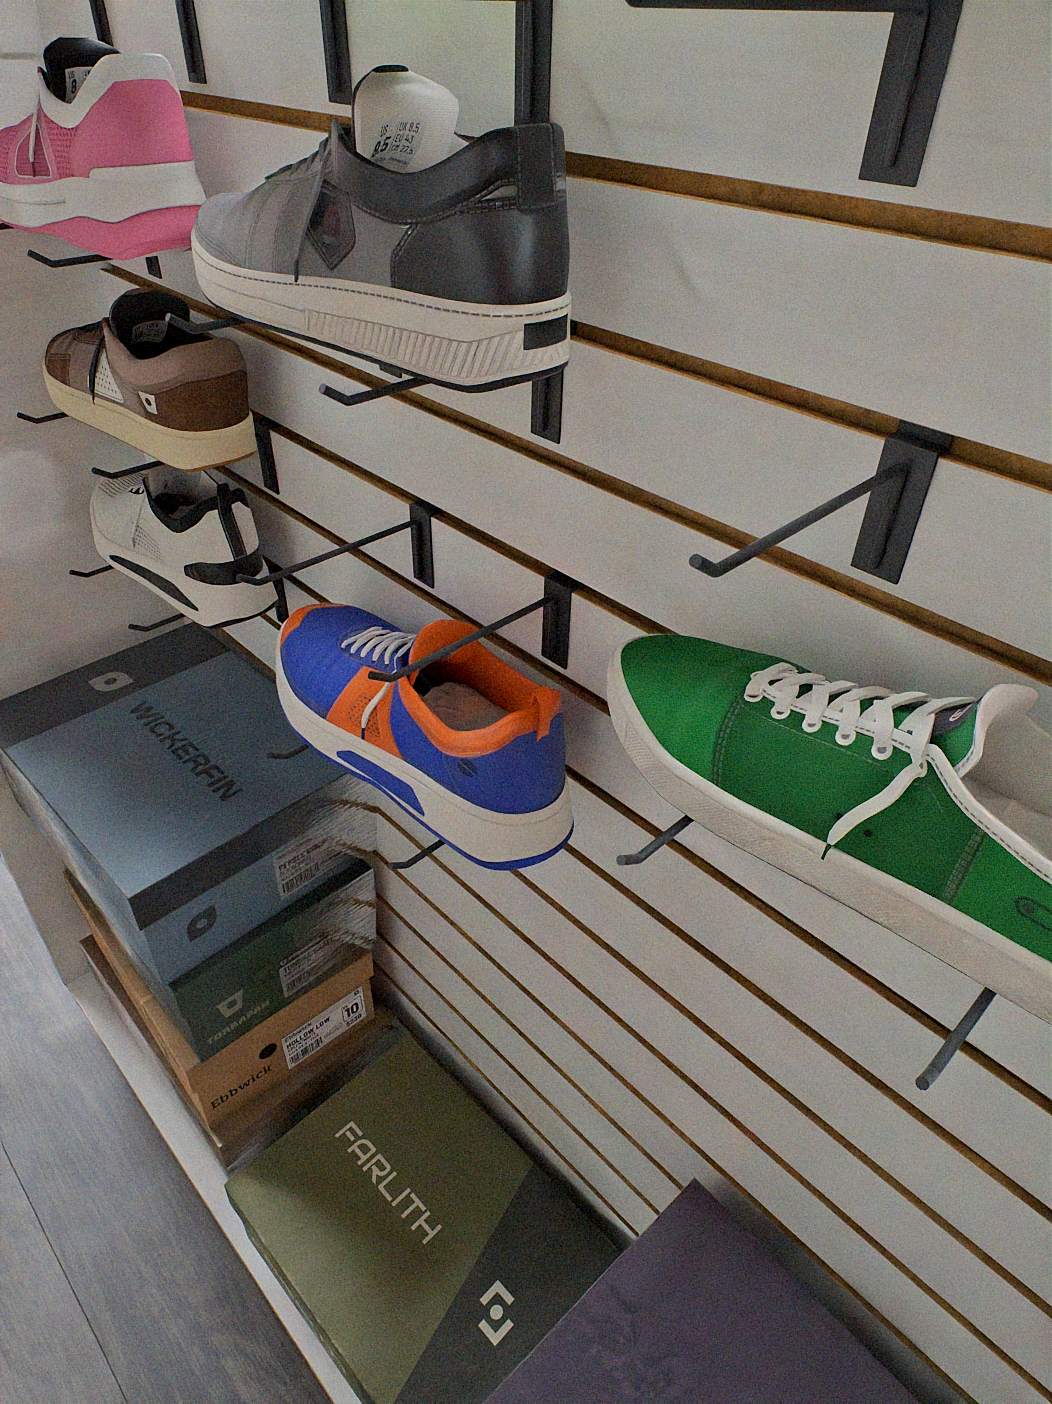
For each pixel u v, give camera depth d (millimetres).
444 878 885
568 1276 886
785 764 376
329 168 432
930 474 370
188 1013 847
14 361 874
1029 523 352
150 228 603
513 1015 899
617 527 516
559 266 400
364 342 449
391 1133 993
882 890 358
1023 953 327
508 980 874
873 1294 643
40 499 950
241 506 767
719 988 627
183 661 1007
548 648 599
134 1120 1273
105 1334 1069
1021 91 298
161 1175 1215
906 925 359
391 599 738
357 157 401
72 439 945
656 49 383
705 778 400
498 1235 914
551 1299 870
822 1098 594
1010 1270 531
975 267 329
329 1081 1064
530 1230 919
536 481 550
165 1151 1240
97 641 1070
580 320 474
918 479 374
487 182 370
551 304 403
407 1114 1011
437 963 990
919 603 400
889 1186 581
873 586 413
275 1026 962
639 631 538
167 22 635
